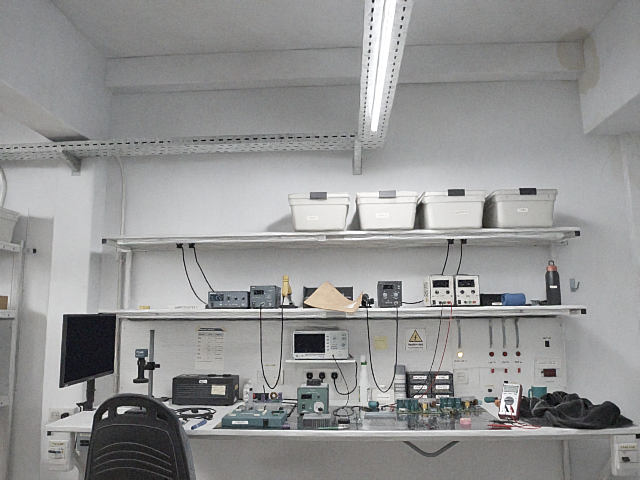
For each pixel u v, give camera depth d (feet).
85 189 9.644
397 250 9.595
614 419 6.504
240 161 10.053
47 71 8.094
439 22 9.016
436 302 8.287
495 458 8.918
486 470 8.896
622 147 9.542
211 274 9.741
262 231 9.809
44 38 8.000
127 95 10.426
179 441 5.803
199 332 9.367
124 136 10.289
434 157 9.826
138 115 10.341
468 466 8.926
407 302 9.435
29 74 7.613
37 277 9.946
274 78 9.864
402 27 5.318
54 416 8.851
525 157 9.718
